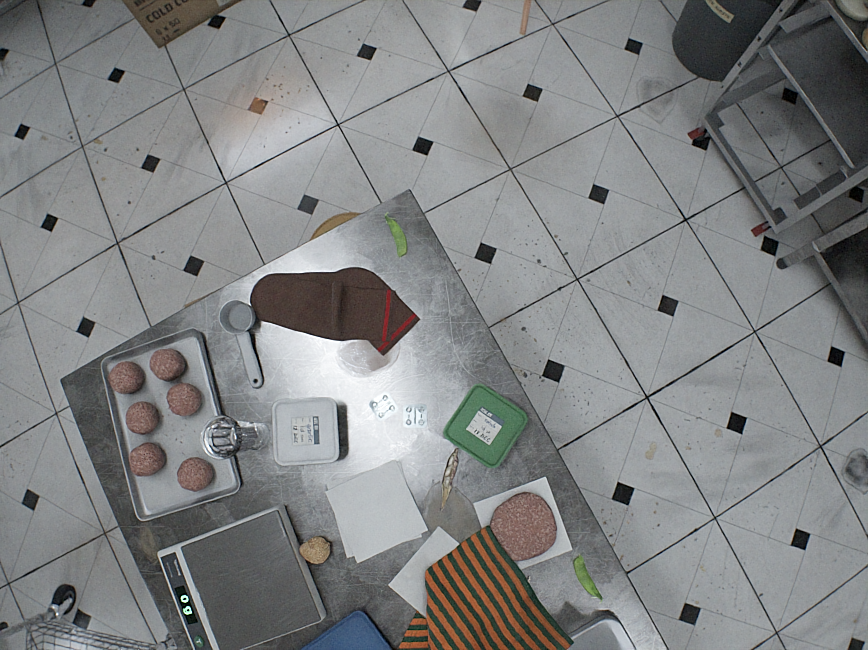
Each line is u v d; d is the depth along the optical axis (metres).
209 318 1.022
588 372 1.880
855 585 1.741
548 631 0.920
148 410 0.948
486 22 2.123
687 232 1.968
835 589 1.741
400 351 1.010
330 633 0.919
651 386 1.871
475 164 2.014
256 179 2.008
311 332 1.014
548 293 1.929
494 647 0.908
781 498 1.800
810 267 1.945
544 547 0.938
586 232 1.968
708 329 1.905
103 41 2.129
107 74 2.099
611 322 1.910
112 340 1.903
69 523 1.788
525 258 1.951
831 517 1.786
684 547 1.775
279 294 1.025
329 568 0.943
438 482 0.969
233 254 1.958
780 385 1.869
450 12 2.132
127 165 2.024
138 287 1.938
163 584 0.935
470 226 1.972
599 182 2.001
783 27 1.367
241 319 1.017
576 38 2.110
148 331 1.018
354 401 0.994
